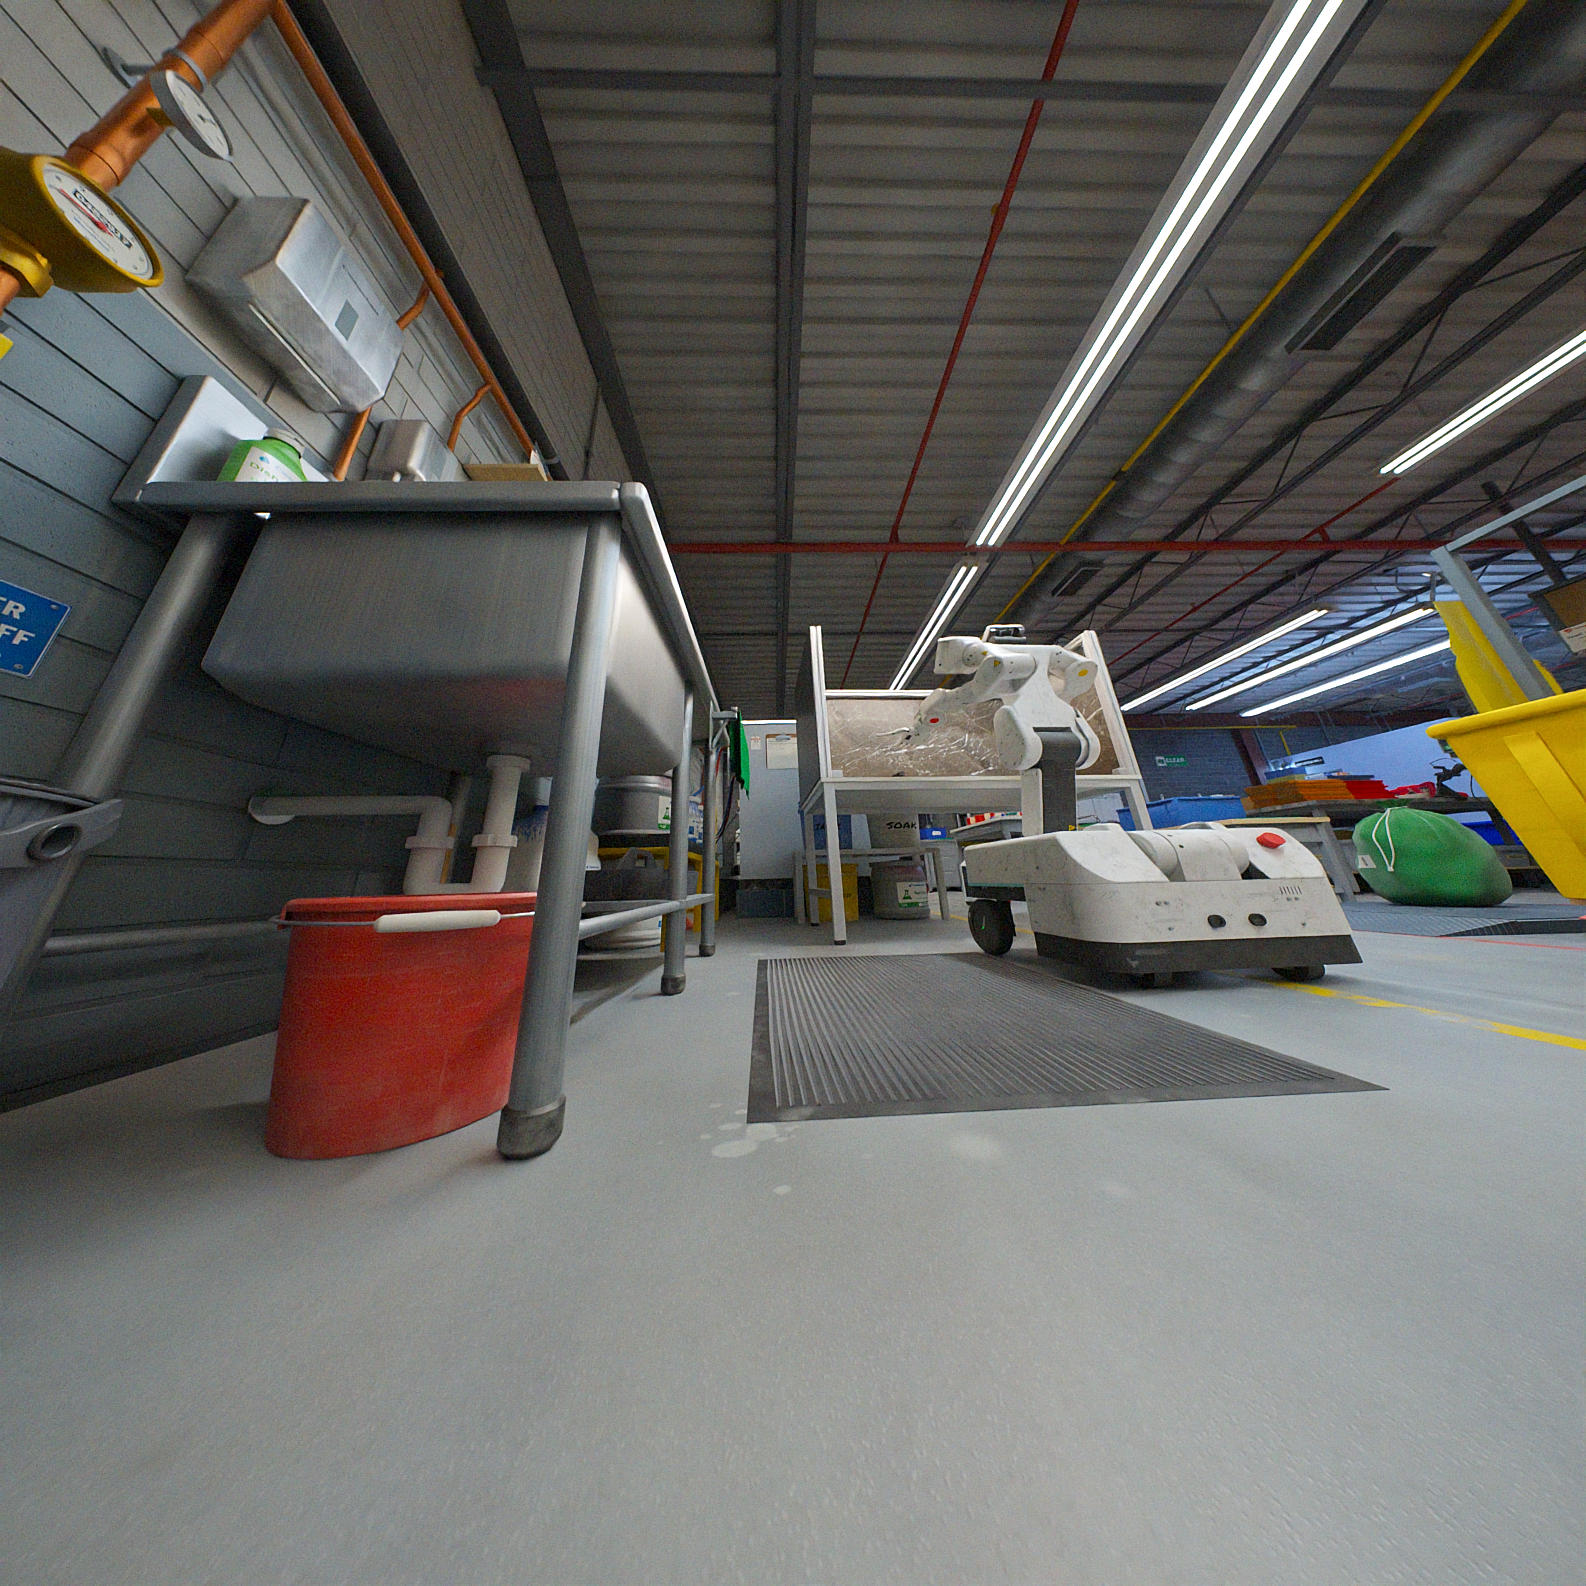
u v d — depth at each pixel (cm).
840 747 251.2
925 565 400.5
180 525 60.3
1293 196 184.1
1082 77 155.3
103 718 49.0
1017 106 162.6
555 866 44.5
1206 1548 14.9
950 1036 61.6
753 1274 25.6
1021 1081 47.8
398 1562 15.0
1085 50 151.3
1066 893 93.3
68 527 52.8
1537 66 141.7
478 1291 25.0
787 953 137.6
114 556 56.5
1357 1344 21.1
